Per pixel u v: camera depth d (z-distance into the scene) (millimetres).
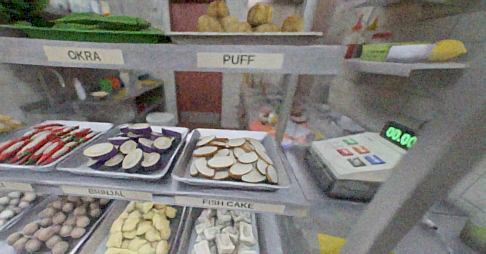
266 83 3160
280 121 558
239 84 3218
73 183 386
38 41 308
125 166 414
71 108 1932
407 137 715
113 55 304
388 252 197
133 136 524
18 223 577
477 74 125
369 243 196
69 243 543
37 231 542
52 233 530
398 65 696
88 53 307
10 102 1516
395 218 173
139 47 294
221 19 345
